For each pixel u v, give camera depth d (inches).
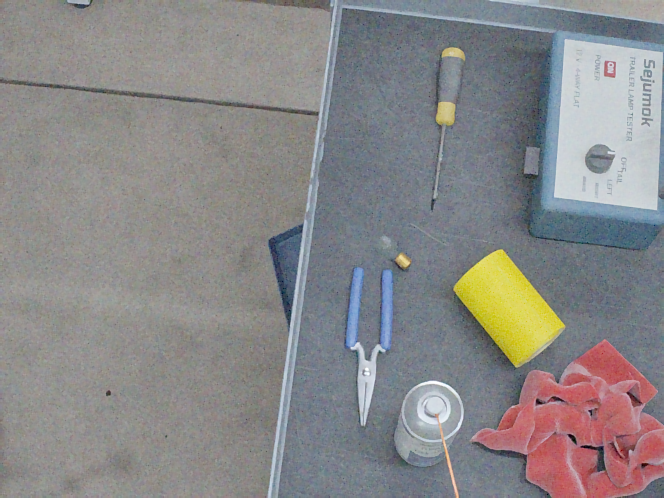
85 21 104.98
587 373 64.17
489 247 66.63
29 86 103.38
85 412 96.14
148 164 101.55
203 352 97.46
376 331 65.40
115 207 100.57
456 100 68.25
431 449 59.26
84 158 101.68
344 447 63.79
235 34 104.65
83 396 96.47
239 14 105.15
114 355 97.35
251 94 103.20
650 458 61.54
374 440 63.89
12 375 96.87
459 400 58.12
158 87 103.35
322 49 104.31
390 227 66.90
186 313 98.28
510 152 68.06
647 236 64.47
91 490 94.53
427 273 66.24
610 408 62.34
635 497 63.11
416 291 65.98
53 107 102.87
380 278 66.16
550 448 62.54
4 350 97.40
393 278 66.16
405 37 69.86
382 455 63.69
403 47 69.69
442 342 65.26
